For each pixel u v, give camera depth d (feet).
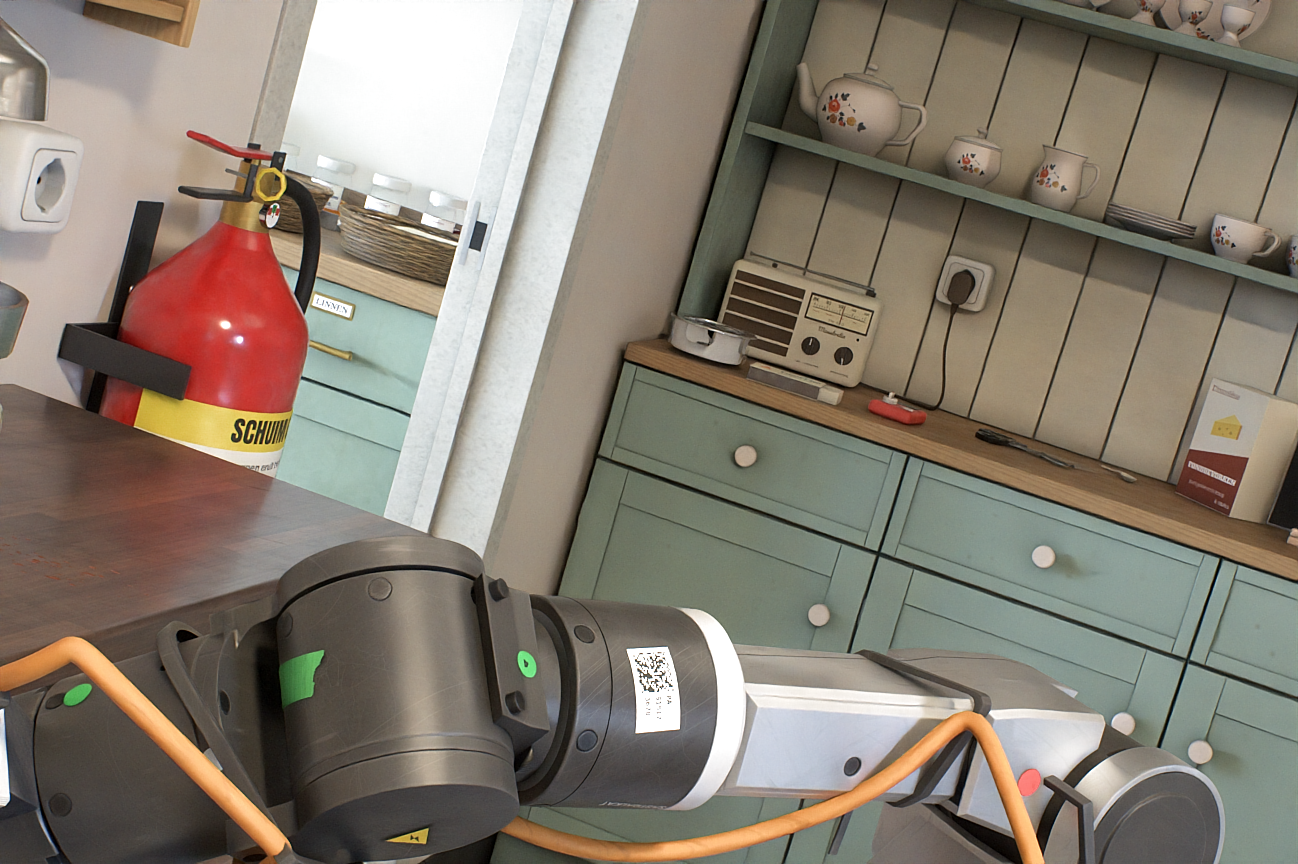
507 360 9.646
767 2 11.014
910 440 10.209
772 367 10.639
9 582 4.082
